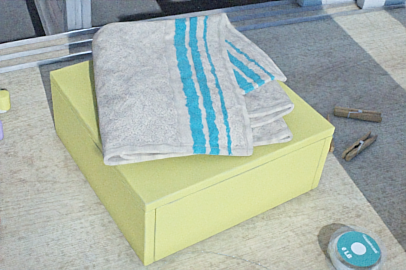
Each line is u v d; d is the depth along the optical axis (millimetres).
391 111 874
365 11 1110
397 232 689
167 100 629
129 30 717
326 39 1018
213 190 607
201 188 593
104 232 653
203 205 614
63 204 679
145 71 666
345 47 1004
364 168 771
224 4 2020
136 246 623
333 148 786
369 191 739
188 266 628
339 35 1034
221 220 653
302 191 720
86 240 642
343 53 988
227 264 635
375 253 633
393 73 956
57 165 727
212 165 607
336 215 703
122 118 608
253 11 1071
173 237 619
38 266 609
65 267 612
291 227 683
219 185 608
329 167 767
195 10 1969
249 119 634
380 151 801
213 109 630
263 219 689
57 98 712
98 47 695
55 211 670
